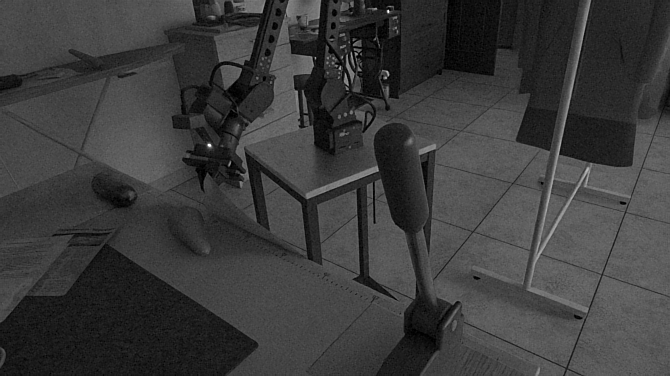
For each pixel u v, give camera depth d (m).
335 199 2.520
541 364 1.502
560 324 1.645
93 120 2.074
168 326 0.675
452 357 0.420
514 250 2.034
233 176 0.894
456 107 3.672
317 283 0.745
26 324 0.696
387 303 0.695
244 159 2.623
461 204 2.395
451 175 2.679
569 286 1.813
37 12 1.960
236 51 2.366
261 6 2.947
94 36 2.176
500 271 1.917
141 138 2.522
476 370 0.558
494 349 0.607
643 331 1.592
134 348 0.642
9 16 1.883
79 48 2.137
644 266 1.886
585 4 1.220
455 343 0.414
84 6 2.104
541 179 2.510
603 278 1.840
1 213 1.007
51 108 2.111
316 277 0.758
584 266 1.911
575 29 1.262
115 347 0.645
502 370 0.555
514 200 2.398
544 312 1.701
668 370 1.449
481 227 2.203
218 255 0.828
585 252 1.990
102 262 0.823
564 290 1.795
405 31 3.705
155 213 0.971
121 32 2.274
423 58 4.065
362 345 0.627
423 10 3.832
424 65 4.133
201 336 0.654
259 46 0.861
